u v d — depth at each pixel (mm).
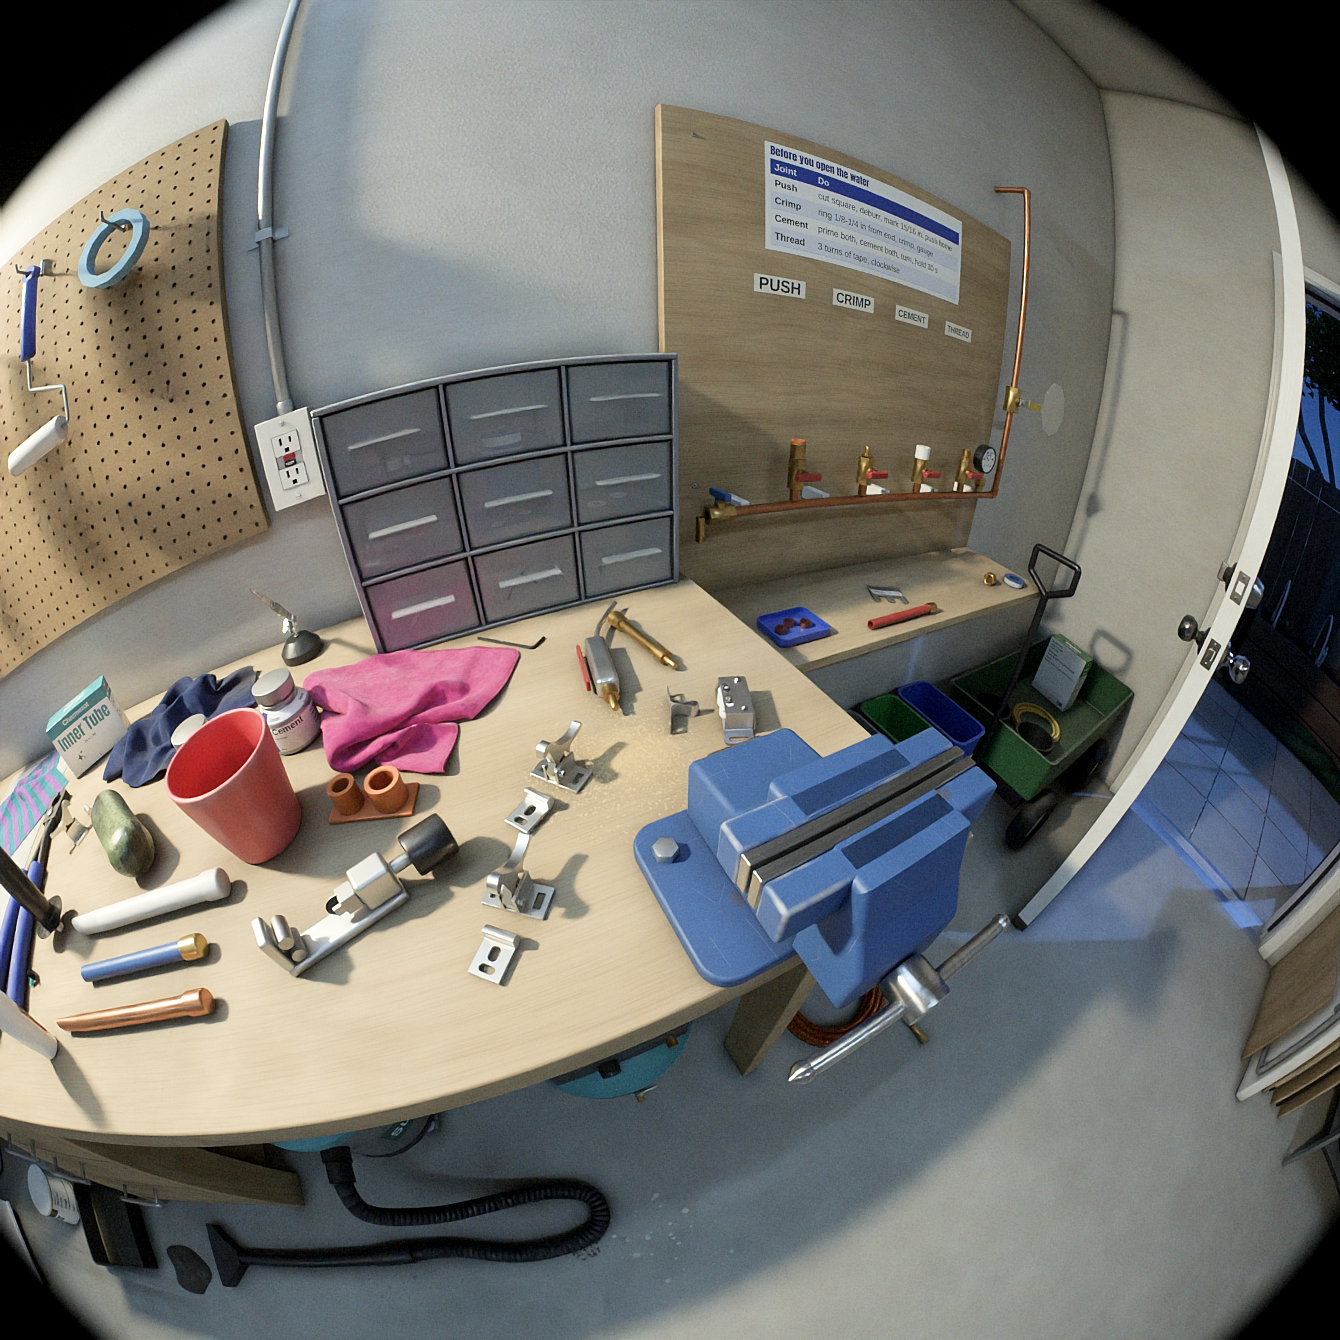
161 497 385
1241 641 2267
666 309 558
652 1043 813
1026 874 1287
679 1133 854
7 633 287
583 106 320
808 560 947
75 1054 148
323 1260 480
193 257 228
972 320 730
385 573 500
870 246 573
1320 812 1158
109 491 330
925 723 1229
